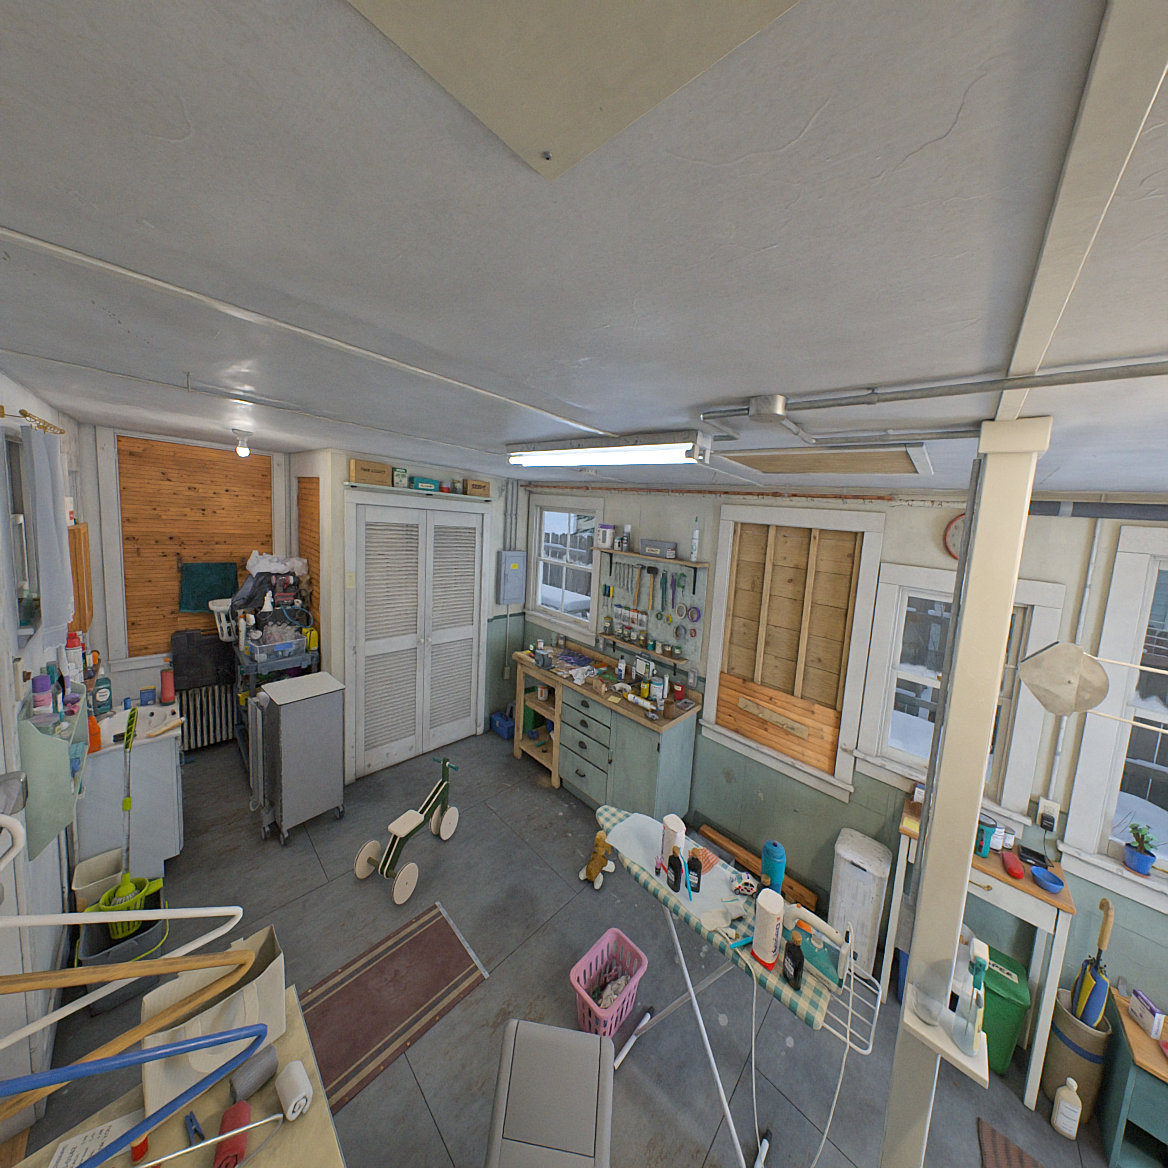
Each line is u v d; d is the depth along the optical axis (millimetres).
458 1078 1889
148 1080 927
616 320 737
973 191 404
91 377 1607
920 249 489
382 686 3889
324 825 3243
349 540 3511
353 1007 2108
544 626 4874
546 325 783
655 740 3131
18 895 1554
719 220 474
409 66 338
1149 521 1907
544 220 501
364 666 3735
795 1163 1730
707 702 3453
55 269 747
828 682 2897
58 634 1808
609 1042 1235
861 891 2446
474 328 827
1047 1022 1922
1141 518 1870
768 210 452
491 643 4749
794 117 349
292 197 503
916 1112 1243
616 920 2702
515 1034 1244
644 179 427
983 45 287
